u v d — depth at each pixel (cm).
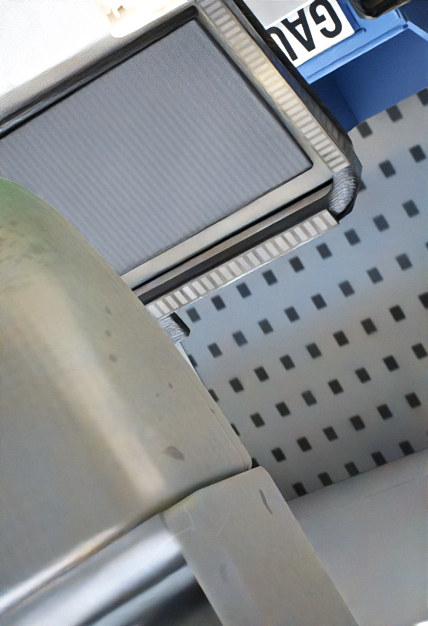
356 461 100.4
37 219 14.1
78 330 13.5
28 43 61.8
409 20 74.6
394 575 81.5
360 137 91.7
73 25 61.0
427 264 92.9
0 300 13.5
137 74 61.3
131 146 63.0
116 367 13.4
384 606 78.6
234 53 60.5
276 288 98.1
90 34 61.1
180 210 64.3
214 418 14.0
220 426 14.0
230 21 58.3
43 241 13.9
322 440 100.9
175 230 64.9
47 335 13.4
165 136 62.5
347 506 95.9
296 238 62.9
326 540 92.4
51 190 64.9
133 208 64.6
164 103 61.7
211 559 12.8
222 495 13.2
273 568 13.2
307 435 101.3
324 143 60.4
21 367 13.3
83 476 13.1
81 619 13.3
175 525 12.9
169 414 13.5
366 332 96.5
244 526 13.2
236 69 60.4
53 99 62.4
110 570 13.1
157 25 60.4
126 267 66.4
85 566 13.2
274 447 102.8
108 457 13.1
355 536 90.3
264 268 98.0
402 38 86.9
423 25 75.3
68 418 13.1
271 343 99.8
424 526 85.5
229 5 58.3
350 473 100.9
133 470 13.1
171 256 66.1
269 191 63.1
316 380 99.4
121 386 13.4
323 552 90.8
